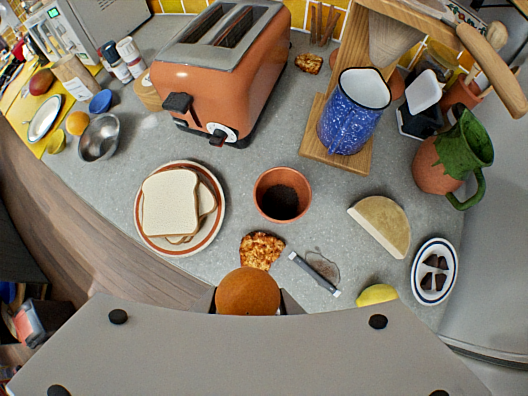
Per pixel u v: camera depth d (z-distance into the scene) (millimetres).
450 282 279
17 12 608
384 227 319
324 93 456
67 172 410
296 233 353
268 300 84
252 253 326
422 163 325
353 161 378
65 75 365
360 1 127
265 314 81
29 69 654
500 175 272
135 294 1112
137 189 389
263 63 288
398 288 305
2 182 1453
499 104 289
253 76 272
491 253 239
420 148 339
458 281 305
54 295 1052
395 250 309
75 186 396
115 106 472
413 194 366
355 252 336
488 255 246
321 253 339
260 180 315
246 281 88
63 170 413
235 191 382
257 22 282
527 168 186
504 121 271
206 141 420
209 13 304
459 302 269
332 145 303
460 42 104
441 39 114
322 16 476
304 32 546
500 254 212
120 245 1227
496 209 264
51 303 829
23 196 1373
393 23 148
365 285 314
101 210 375
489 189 303
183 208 328
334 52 484
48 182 1415
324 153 385
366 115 278
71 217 1296
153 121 444
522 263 144
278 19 299
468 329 200
